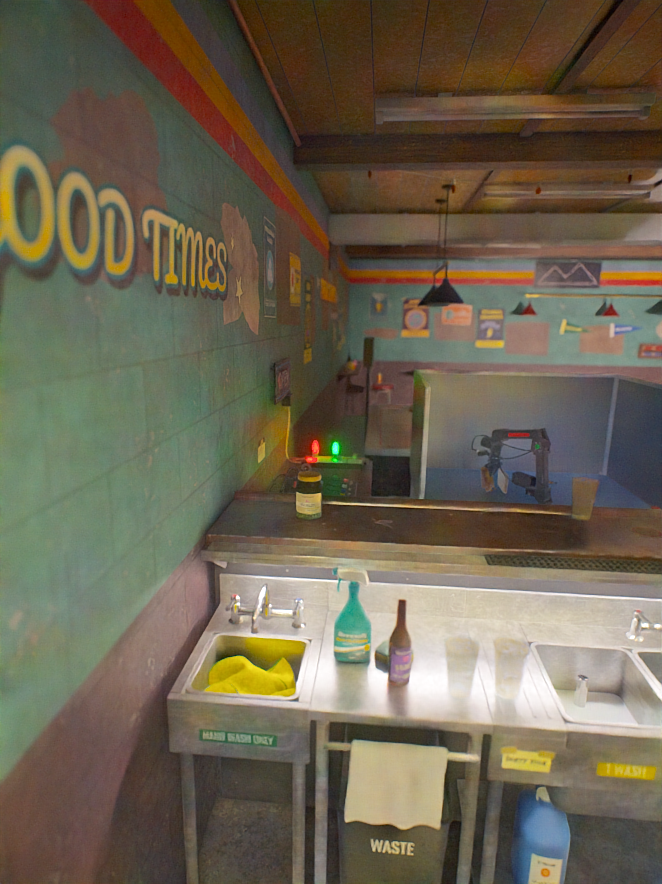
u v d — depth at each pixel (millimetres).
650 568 1600
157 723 1463
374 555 1676
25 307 859
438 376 3779
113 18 1099
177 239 1479
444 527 1839
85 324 1036
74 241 987
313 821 1987
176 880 1659
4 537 830
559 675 1684
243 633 1700
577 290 8797
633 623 1692
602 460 3793
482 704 1402
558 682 1689
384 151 3219
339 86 2545
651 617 1746
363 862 1526
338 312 7155
